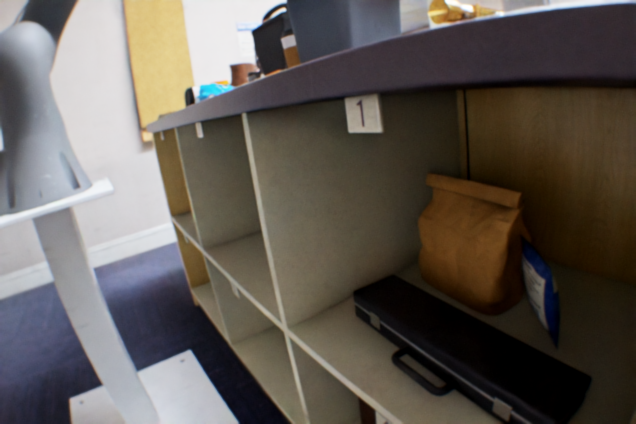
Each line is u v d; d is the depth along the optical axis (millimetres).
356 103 306
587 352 425
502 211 540
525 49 160
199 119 670
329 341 574
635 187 509
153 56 2208
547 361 370
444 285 654
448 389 408
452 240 609
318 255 637
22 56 534
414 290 591
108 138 2213
